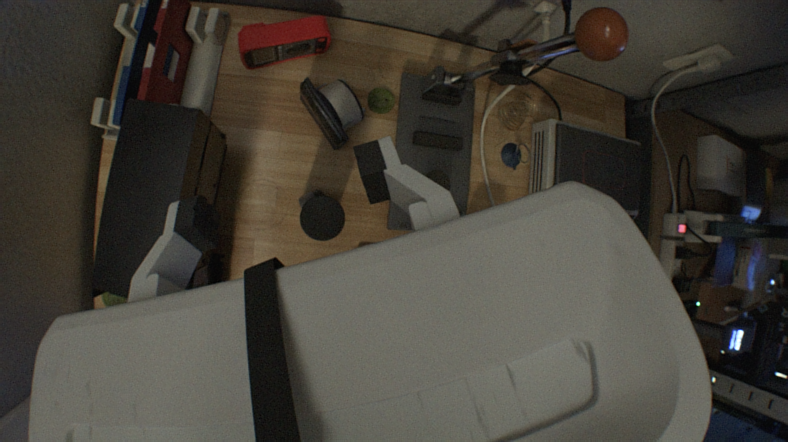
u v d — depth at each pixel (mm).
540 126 541
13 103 246
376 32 517
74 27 323
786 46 285
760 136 668
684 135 637
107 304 405
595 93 618
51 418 60
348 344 68
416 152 505
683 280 537
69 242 369
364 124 508
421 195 99
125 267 241
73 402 64
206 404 63
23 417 220
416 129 506
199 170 307
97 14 365
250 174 469
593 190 80
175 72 412
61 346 75
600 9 185
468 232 80
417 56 531
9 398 216
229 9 467
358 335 69
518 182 564
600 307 61
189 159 273
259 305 74
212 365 69
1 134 234
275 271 84
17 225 266
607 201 76
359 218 501
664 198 607
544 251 73
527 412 54
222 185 459
